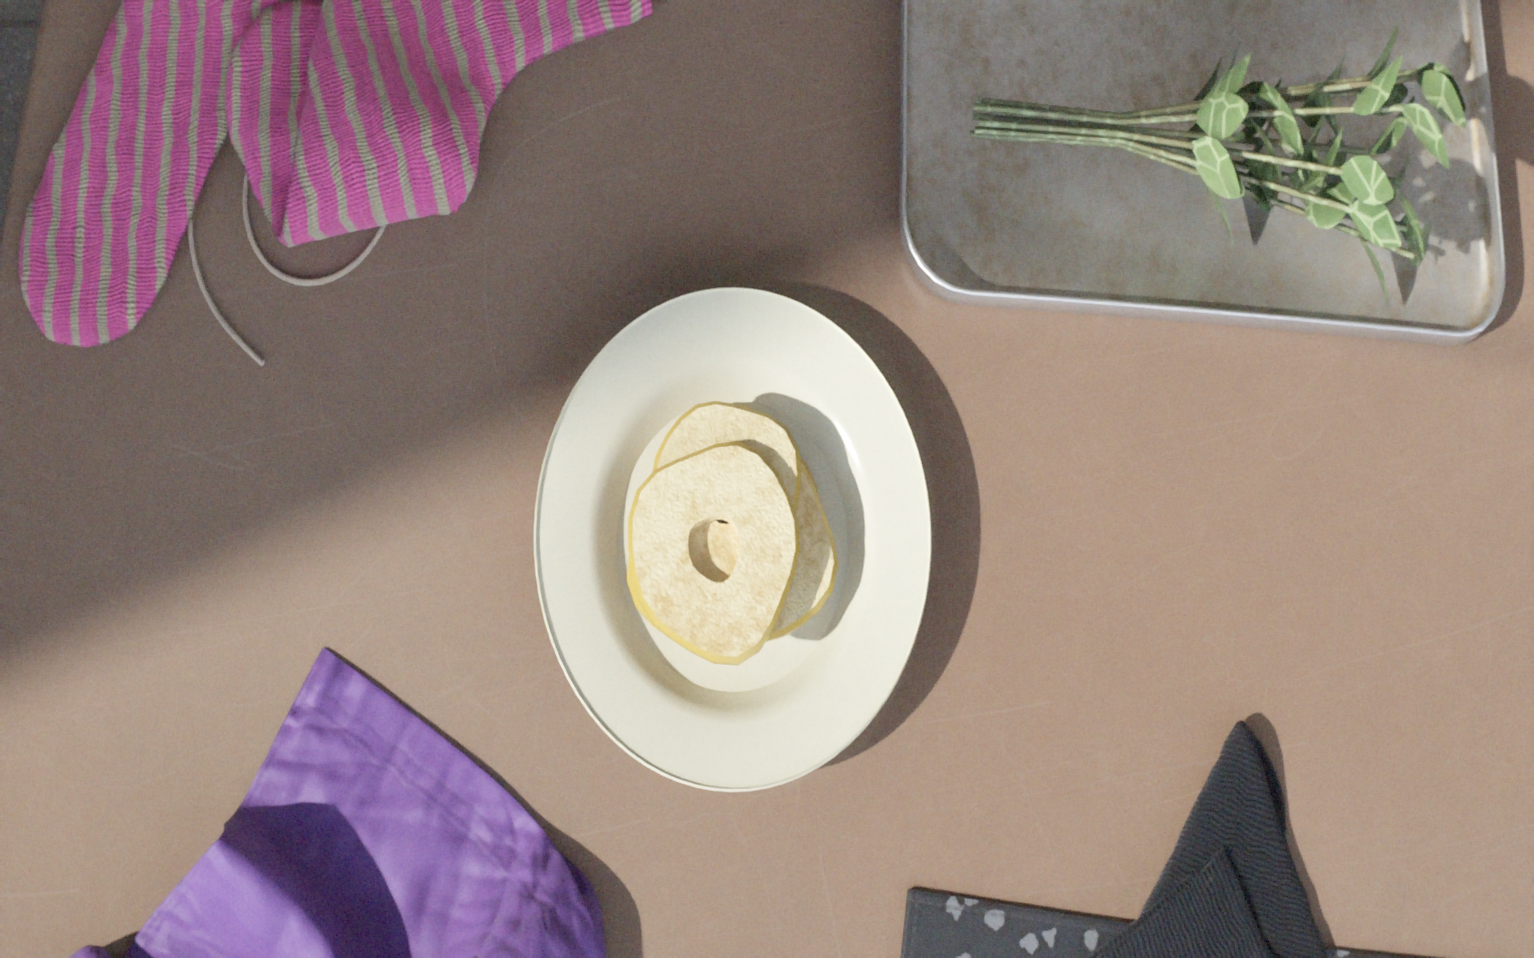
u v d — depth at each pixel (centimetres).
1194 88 81.7
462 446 77.9
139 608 76.2
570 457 76.0
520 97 81.0
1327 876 75.1
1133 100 81.4
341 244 79.5
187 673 75.7
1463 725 76.5
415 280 79.2
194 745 75.1
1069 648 76.8
